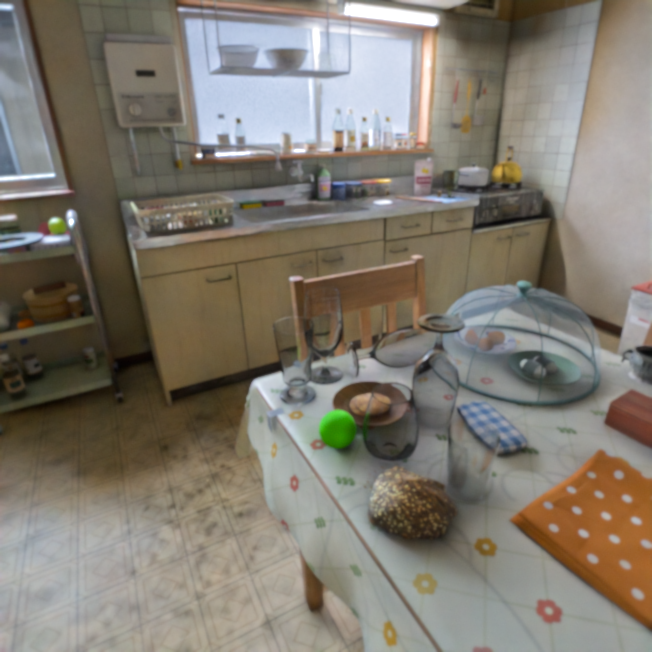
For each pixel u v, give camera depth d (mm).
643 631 413
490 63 2746
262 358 2106
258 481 1539
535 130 2731
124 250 2118
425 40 2548
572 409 754
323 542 610
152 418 1895
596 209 2503
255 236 1863
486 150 2996
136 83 1777
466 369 889
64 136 1832
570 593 452
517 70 2746
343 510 567
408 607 449
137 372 2267
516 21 2671
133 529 1355
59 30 1693
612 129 2324
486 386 793
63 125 1816
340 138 2438
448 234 2398
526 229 2703
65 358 2166
